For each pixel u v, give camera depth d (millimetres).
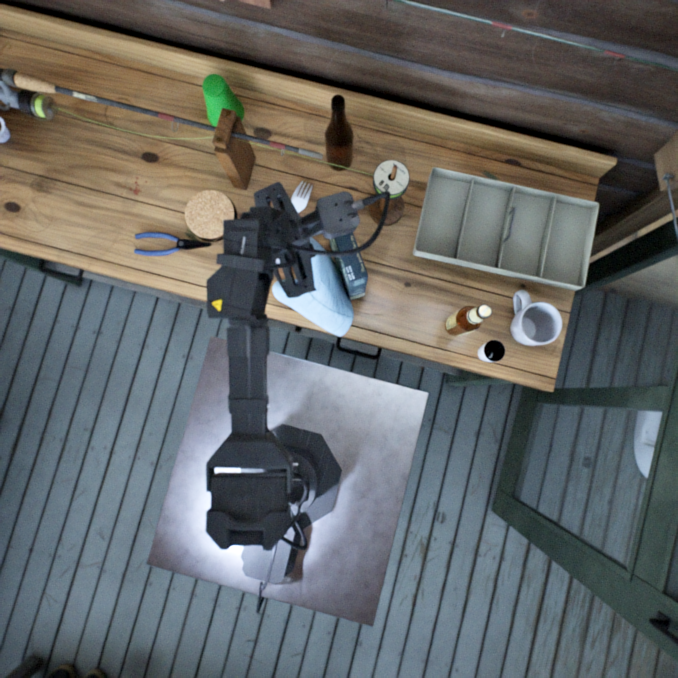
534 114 1001
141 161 1113
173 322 1886
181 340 1878
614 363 1874
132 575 1795
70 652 1769
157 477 1829
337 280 1015
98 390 1861
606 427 1848
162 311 1889
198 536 1008
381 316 1078
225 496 583
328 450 1015
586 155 1040
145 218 1100
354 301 1081
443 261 1023
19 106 1024
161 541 1007
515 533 1810
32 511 1817
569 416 1851
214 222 1013
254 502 582
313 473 939
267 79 1066
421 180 1108
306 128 1120
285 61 1041
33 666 1715
